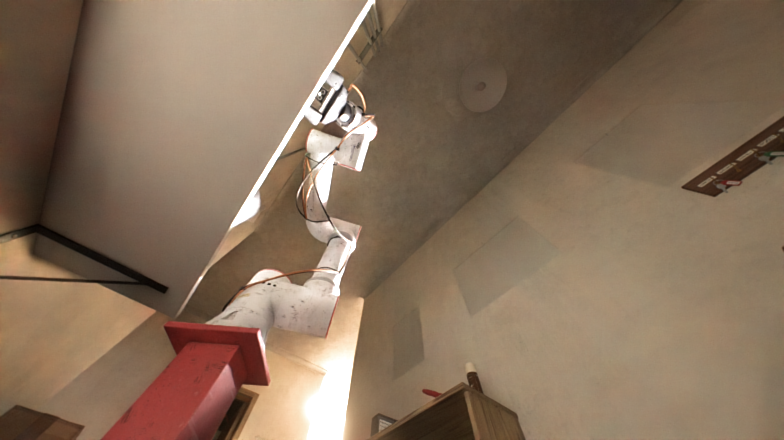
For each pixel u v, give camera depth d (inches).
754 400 24.08
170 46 14.50
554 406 36.27
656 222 40.61
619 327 35.94
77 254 21.36
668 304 33.28
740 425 23.86
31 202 18.42
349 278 121.31
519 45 77.78
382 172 96.72
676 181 42.06
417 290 88.26
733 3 55.71
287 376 139.37
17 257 20.40
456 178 97.80
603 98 71.72
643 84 62.41
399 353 73.81
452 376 53.72
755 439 22.85
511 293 54.90
